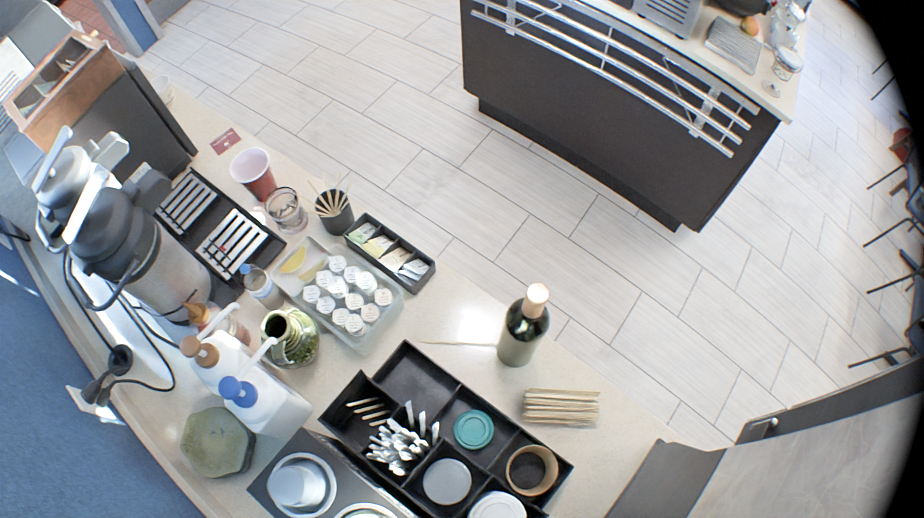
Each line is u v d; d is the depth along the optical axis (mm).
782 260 1811
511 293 1974
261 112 2541
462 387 900
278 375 995
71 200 801
